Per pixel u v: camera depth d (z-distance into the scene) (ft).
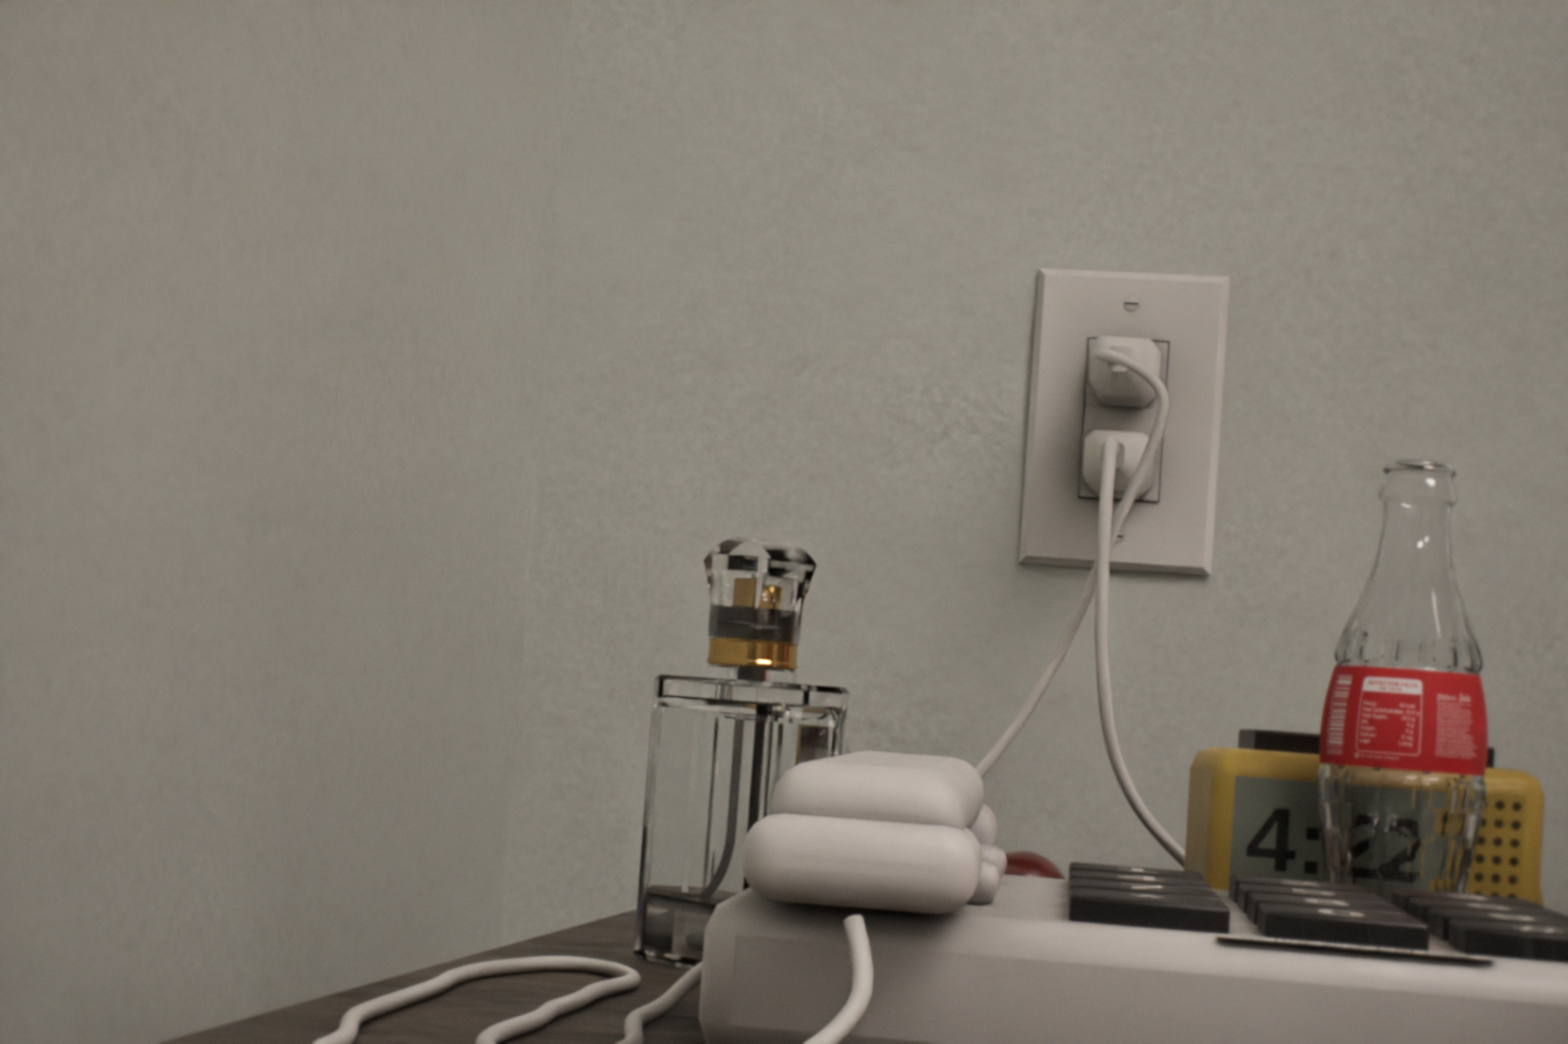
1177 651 4.198
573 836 4.319
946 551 4.260
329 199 3.380
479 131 3.964
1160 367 4.207
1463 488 4.151
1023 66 4.291
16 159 2.567
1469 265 4.171
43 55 2.609
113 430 2.809
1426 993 2.229
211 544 3.079
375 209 3.547
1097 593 3.914
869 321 4.302
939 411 4.276
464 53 3.874
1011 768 4.224
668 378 4.344
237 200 3.094
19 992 2.681
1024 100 4.288
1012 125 4.288
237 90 3.075
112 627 2.836
